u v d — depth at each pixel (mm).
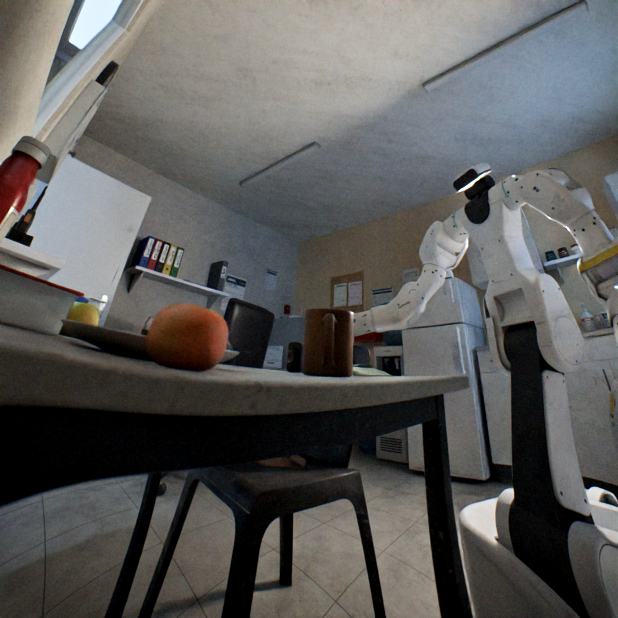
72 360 112
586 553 405
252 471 700
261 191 3583
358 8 1778
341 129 2656
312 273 4291
